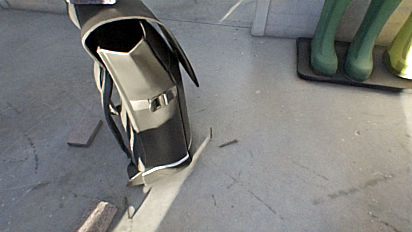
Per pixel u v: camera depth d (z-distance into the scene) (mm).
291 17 1049
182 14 1347
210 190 583
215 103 810
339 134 705
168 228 521
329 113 769
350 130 716
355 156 649
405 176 604
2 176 618
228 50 1059
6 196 578
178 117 430
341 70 926
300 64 959
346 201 559
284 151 664
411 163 631
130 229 520
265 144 682
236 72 938
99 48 283
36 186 596
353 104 798
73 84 895
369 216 534
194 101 818
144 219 535
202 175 613
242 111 780
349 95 831
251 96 833
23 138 709
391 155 650
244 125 736
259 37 1142
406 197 564
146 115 388
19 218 540
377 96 825
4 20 1317
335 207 550
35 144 692
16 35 1186
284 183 594
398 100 809
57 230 520
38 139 705
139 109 367
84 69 965
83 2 305
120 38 554
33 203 565
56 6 1344
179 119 437
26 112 789
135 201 566
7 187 595
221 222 529
